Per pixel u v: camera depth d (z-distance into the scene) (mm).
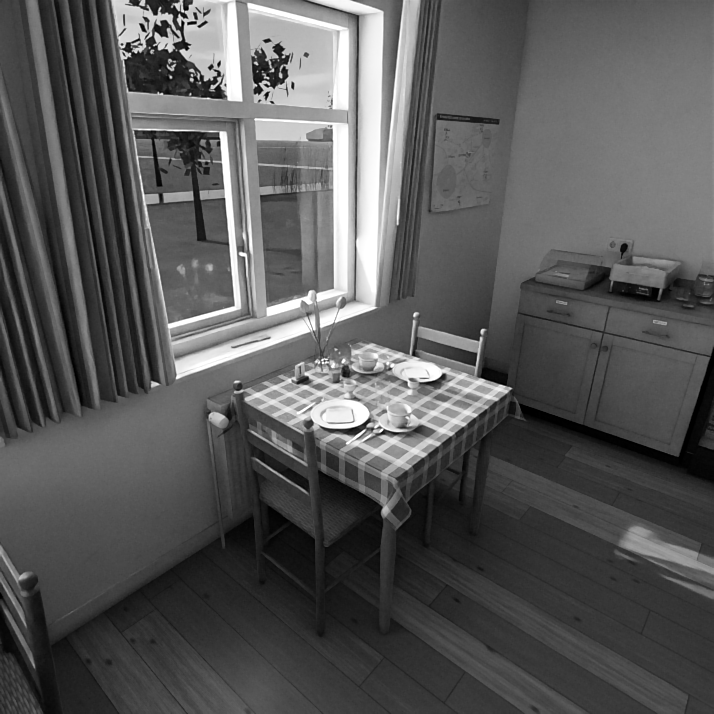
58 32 1213
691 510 2532
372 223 2596
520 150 3421
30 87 1240
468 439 1847
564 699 1658
